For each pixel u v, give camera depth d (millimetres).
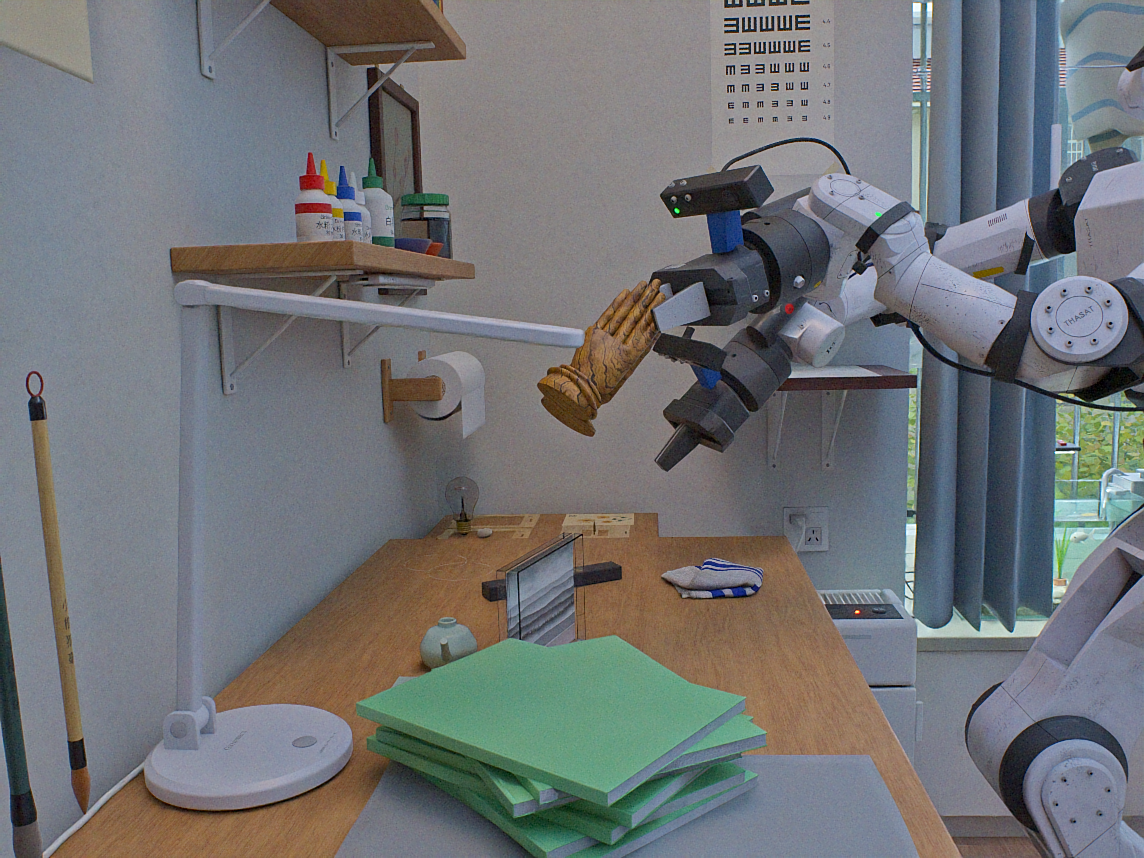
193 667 740
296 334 1173
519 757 618
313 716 798
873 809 660
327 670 952
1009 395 1679
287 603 1129
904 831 631
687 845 624
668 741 634
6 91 643
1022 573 1816
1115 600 1157
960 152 1645
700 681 899
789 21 1734
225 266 861
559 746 632
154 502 833
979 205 1645
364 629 1071
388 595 1196
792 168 1769
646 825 633
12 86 649
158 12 847
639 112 1778
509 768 619
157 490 838
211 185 950
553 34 1771
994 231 1322
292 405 1156
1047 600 1754
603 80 1775
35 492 670
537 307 1842
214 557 945
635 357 866
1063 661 1170
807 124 1756
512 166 1810
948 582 1729
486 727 663
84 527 729
